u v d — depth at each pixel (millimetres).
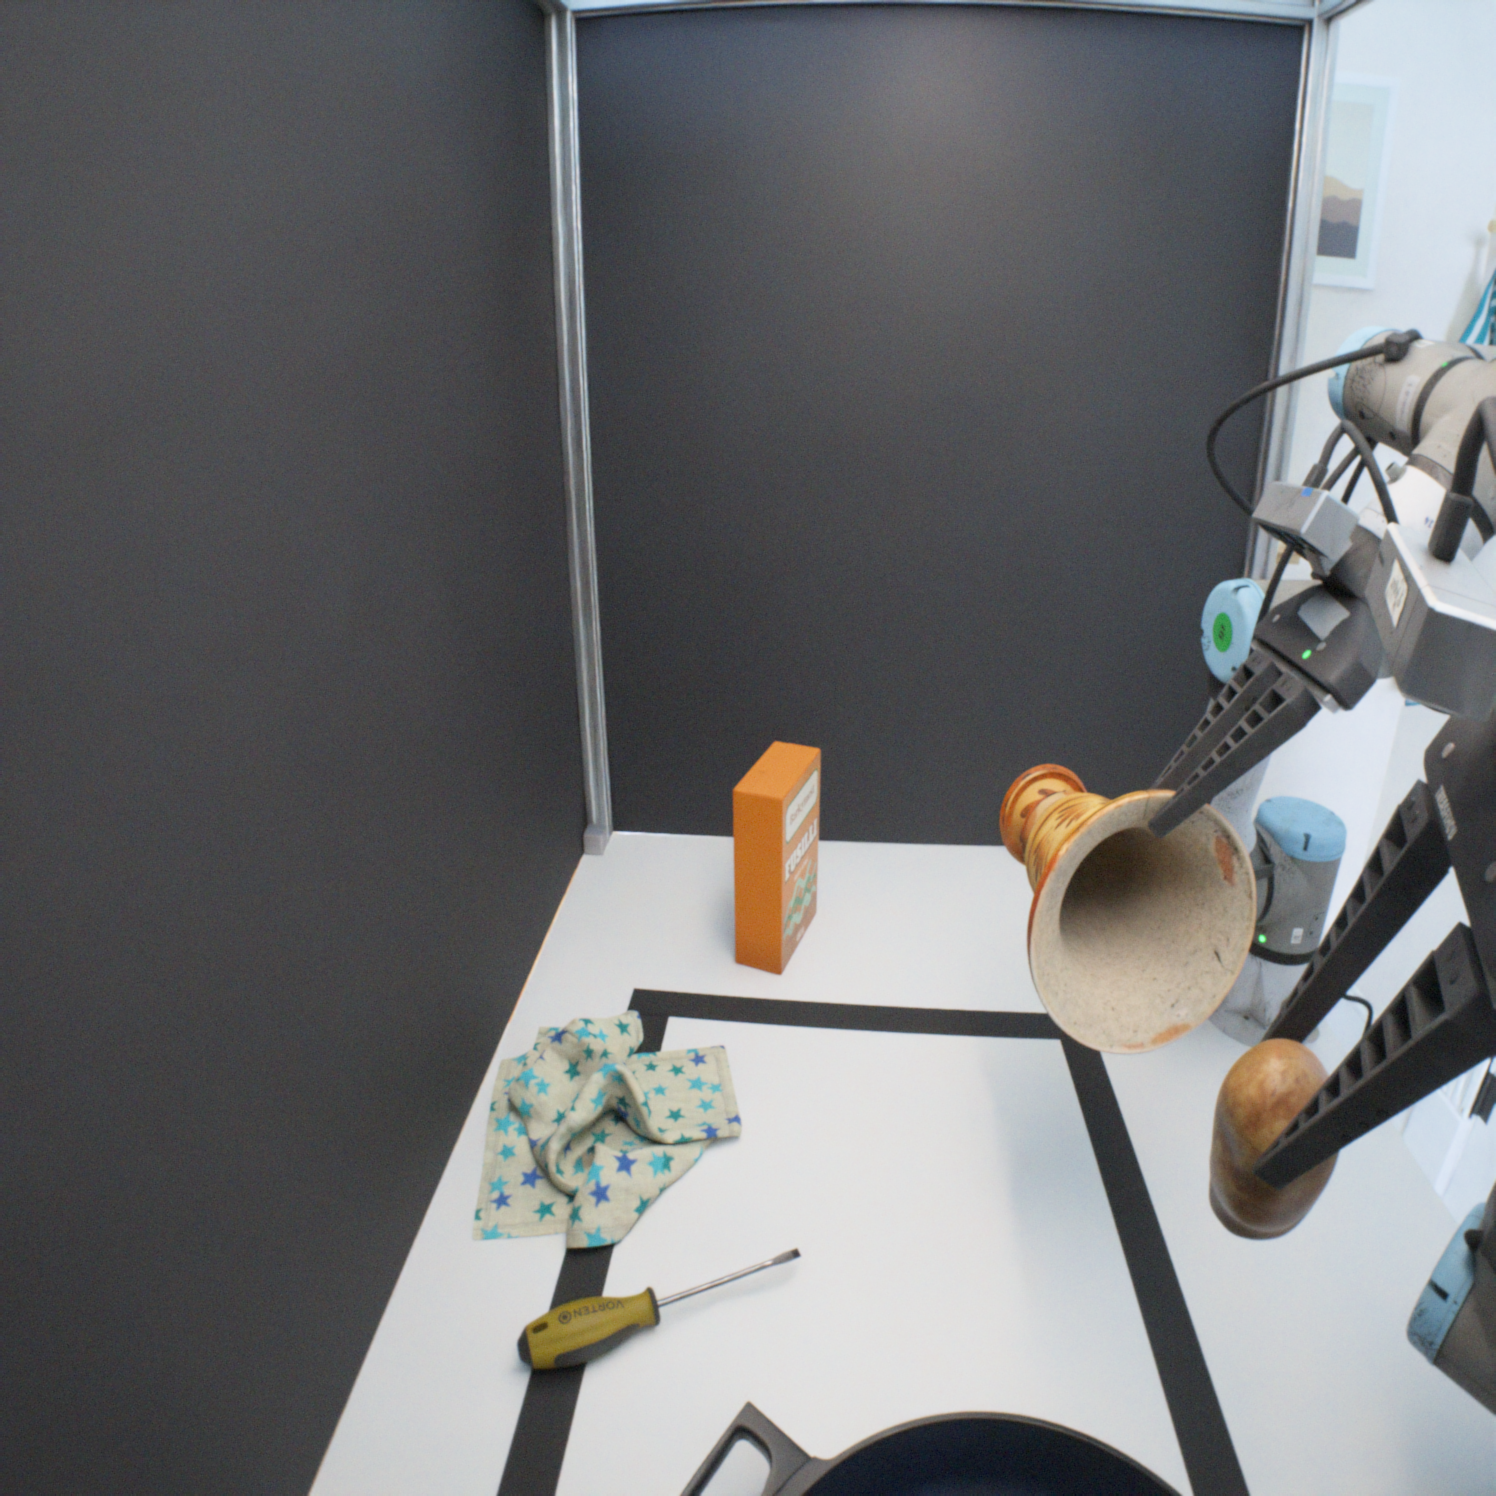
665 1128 771
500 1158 746
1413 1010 244
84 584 341
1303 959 822
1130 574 1066
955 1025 896
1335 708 442
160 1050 390
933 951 1006
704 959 999
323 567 539
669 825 1238
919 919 1061
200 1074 419
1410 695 219
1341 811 1902
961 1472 497
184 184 382
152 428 377
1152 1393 553
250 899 467
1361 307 1548
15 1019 304
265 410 467
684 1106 800
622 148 955
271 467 476
